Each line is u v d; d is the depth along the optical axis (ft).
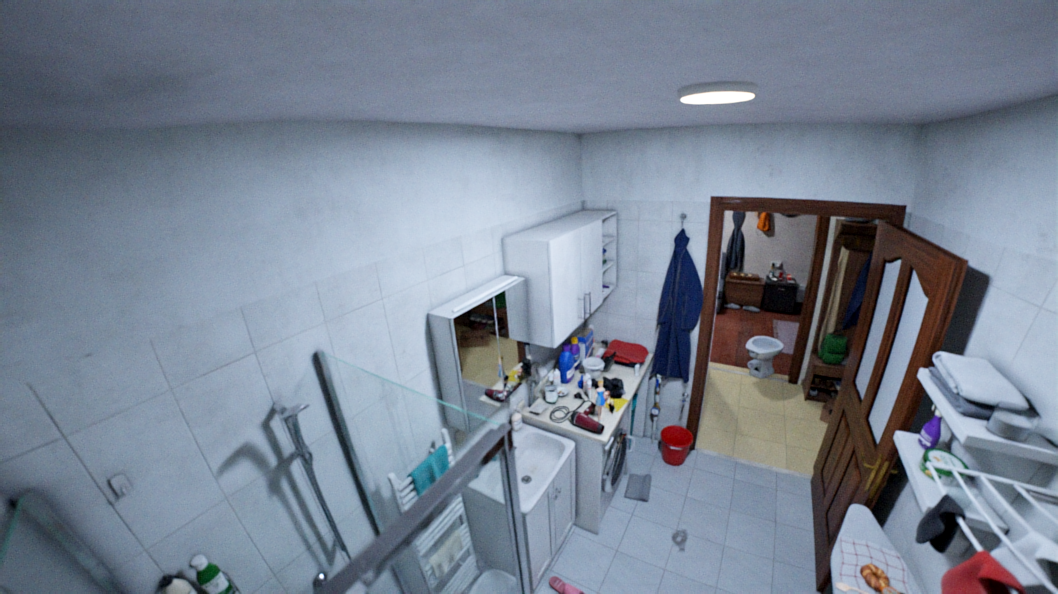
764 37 1.793
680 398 9.904
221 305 3.047
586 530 8.082
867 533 4.360
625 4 1.439
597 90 3.438
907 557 4.128
